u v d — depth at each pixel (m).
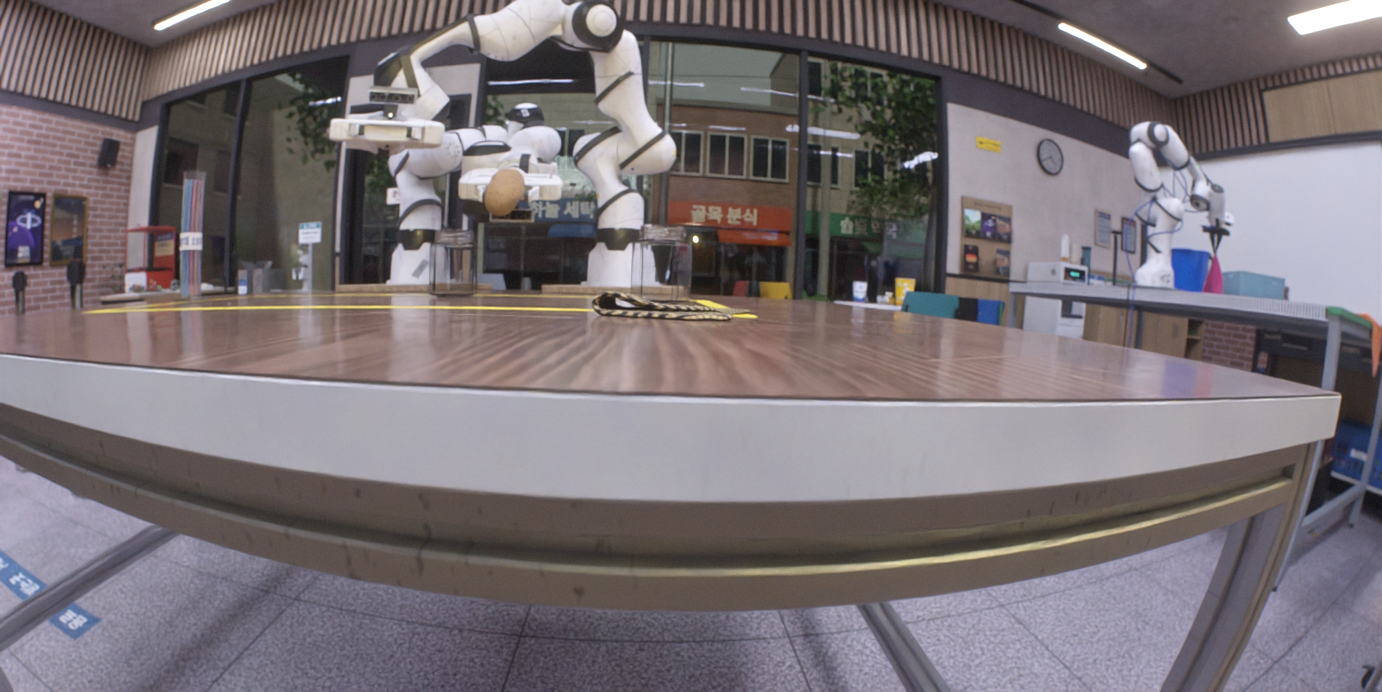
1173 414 0.134
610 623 1.082
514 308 0.461
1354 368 1.012
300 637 0.836
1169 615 0.872
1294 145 1.173
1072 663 0.817
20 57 1.147
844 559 0.151
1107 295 1.694
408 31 3.022
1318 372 1.398
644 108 1.112
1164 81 3.160
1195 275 1.702
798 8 3.179
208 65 2.833
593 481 0.128
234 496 0.145
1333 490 1.203
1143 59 2.944
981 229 3.546
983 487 0.133
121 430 0.119
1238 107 2.589
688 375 0.150
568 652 0.967
